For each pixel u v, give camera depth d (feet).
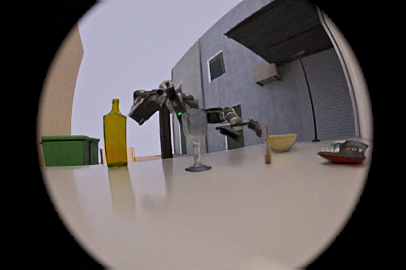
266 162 1.093
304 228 0.221
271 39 7.019
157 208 0.453
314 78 8.007
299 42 6.639
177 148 30.960
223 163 1.372
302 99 9.263
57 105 4.613
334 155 0.591
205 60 20.763
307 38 5.947
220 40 17.344
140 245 0.227
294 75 9.558
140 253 0.198
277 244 0.203
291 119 10.350
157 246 0.235
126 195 0.555
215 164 1.356
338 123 6.676
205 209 0.448
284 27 5.558
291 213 0.312
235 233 0.285
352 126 5.643
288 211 0.329
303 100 9.190
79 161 4.011
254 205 0.430
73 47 5.047
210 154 2.299
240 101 15.350
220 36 17.252
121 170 1.148
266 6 4.252
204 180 0.832
